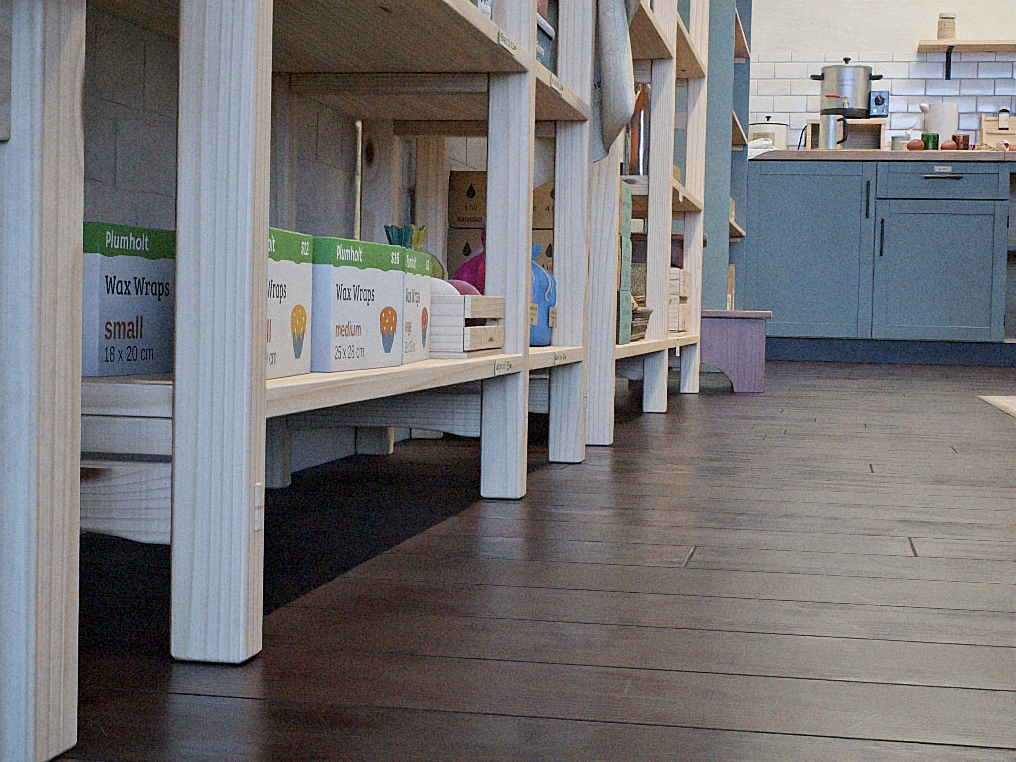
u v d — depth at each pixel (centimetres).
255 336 92.6
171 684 88.0
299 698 85.5
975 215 722.3
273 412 96.4
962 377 576.3
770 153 734.2
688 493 186.6
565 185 218.3
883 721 83.4
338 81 177.9
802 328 736.4
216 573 92.6
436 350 154.6
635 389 432.7
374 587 119.7
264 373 94.3
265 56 92.8
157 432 93.7
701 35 412.3
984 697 89.2
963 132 780.3
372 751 75.7
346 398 111.0
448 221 256.3
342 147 218.9
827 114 761.8
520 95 174.4
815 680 92.5
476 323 167.5
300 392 101.2
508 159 174.9
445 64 170.4
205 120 91.7
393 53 163.7
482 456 176.7
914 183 726.3
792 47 793.5
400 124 222.0
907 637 105.5
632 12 218.5
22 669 70.8
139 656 94.7
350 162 222.4
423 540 144.3
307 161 205.0
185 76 91.8
